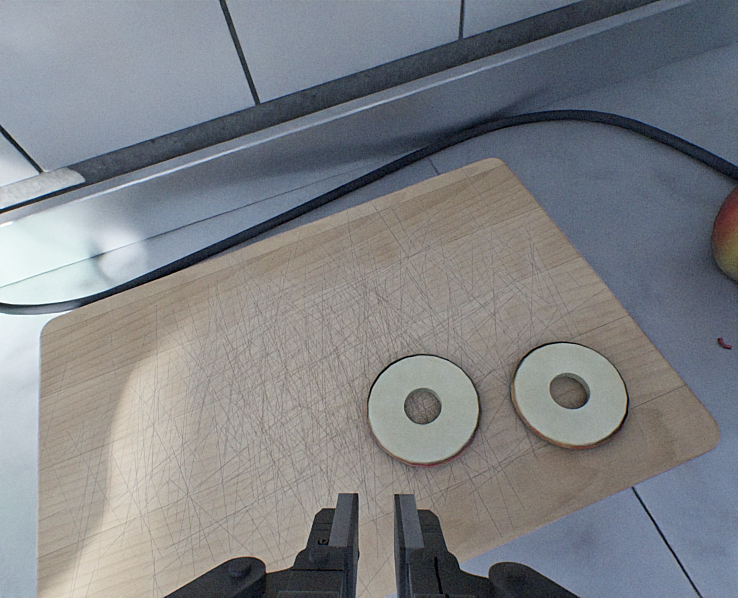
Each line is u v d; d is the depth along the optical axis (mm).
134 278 318
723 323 251
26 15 235
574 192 310
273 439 228
